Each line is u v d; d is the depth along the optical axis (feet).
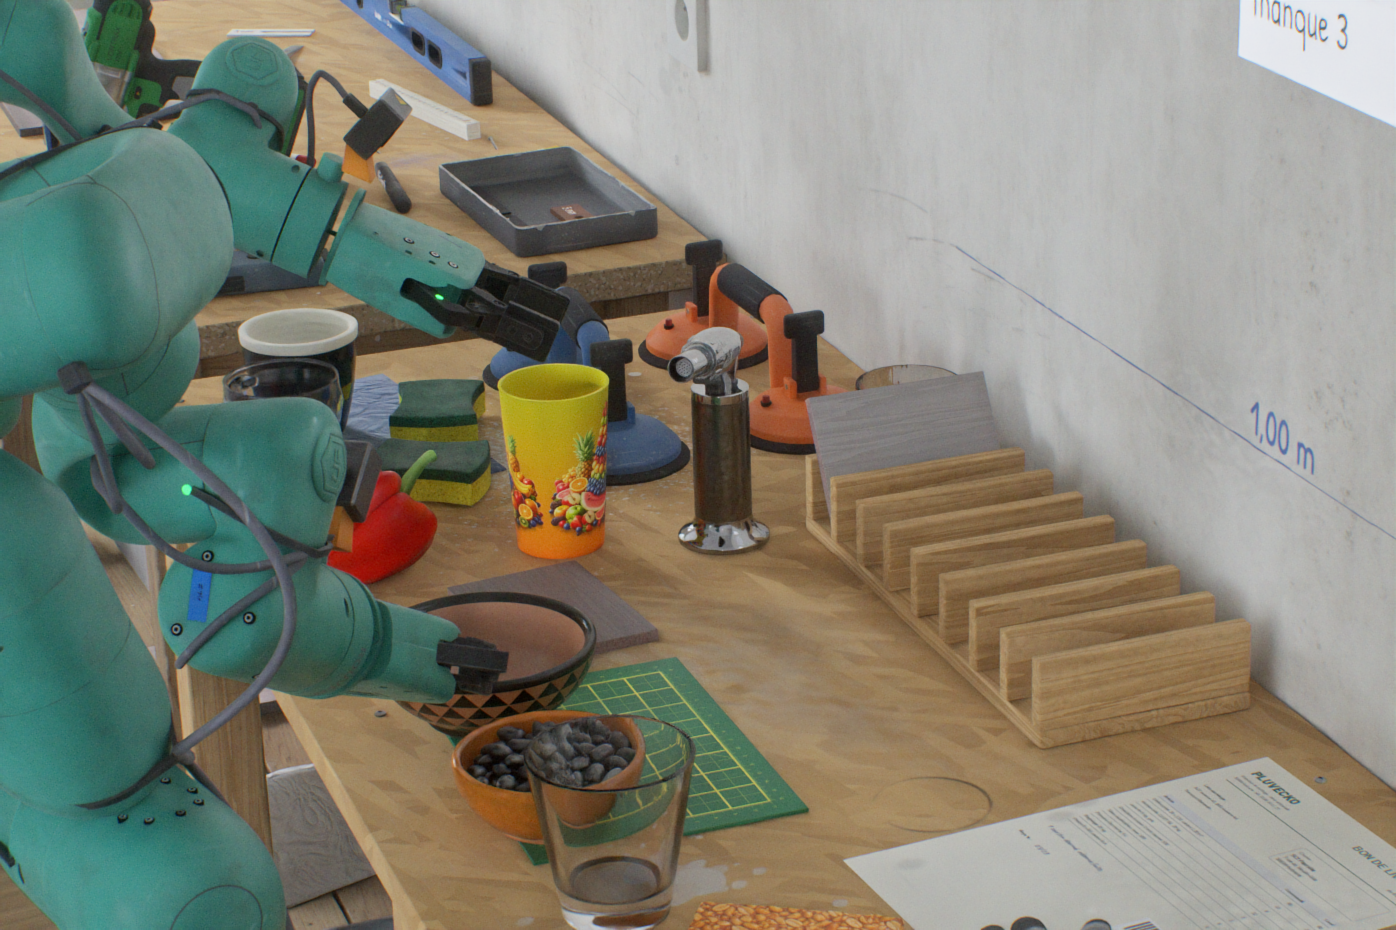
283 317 8.638
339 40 12.395
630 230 9.871
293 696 7.113
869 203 8.754
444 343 9.274
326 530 5.755
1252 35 6.630
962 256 8.212
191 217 4.828
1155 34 7.036
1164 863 6.282
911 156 8.428
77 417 5.270
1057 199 7.631
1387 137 6.199
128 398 5.228
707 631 7.363
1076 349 7.657
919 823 6.469
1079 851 6.338
